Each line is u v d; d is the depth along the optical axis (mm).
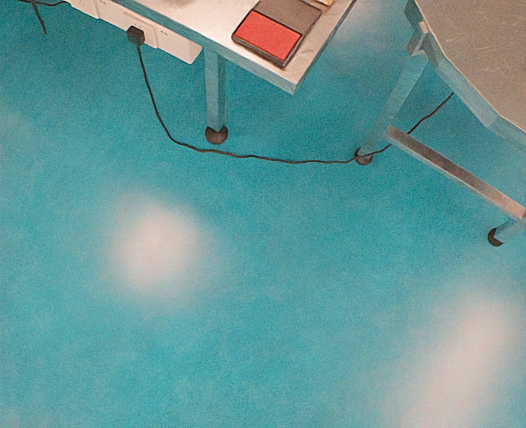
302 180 1805
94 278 1700
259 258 1736
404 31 1970
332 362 1663
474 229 1787
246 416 1613
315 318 1696
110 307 1679
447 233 1780
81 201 1760
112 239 1733
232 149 1823
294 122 1856
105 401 1606
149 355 1648
